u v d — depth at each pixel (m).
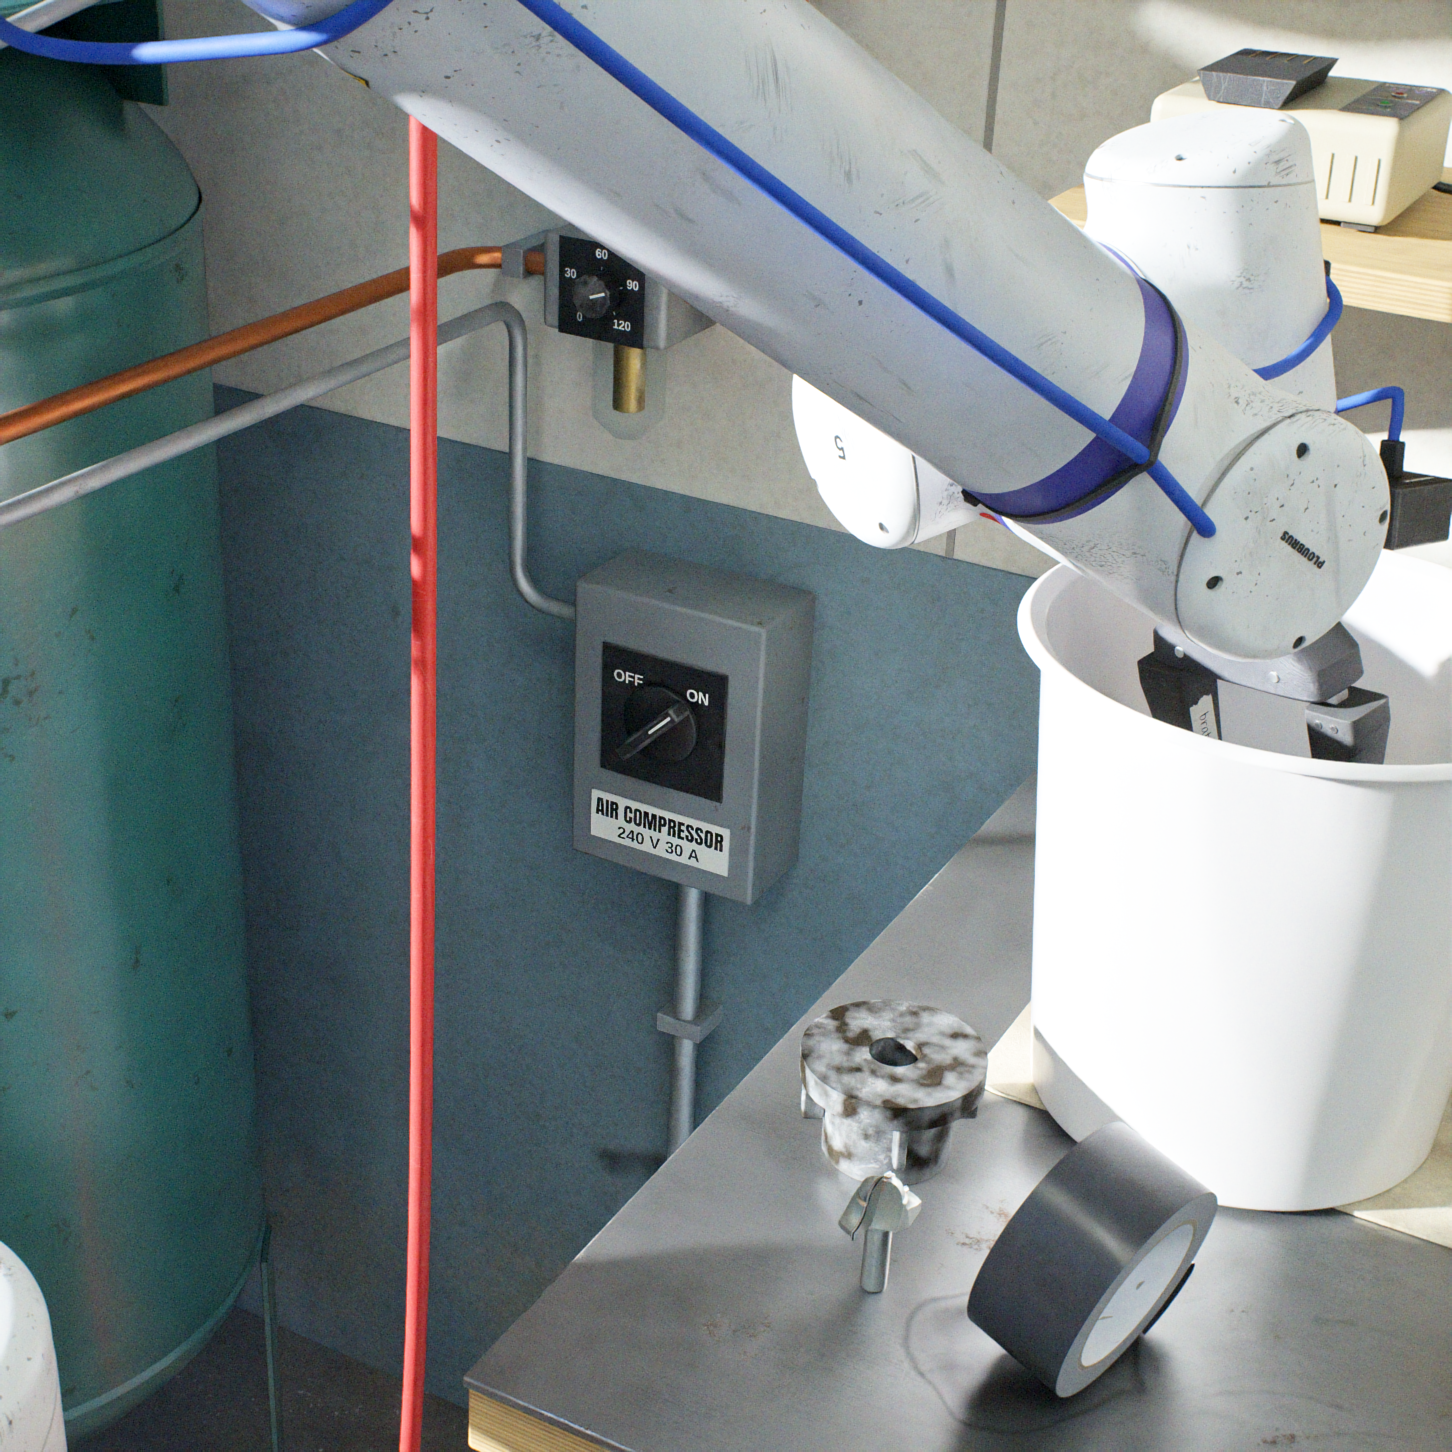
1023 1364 0.980
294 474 1.872
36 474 1.412
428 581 1.314
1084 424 0.765
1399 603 1.200
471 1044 2.030
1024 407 0.769
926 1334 1.037
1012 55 1.450
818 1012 1.268
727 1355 1.019
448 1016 2.030
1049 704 1.096
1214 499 0.821
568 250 1.564
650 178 0.671
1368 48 1.344
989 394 0.761
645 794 1.717
